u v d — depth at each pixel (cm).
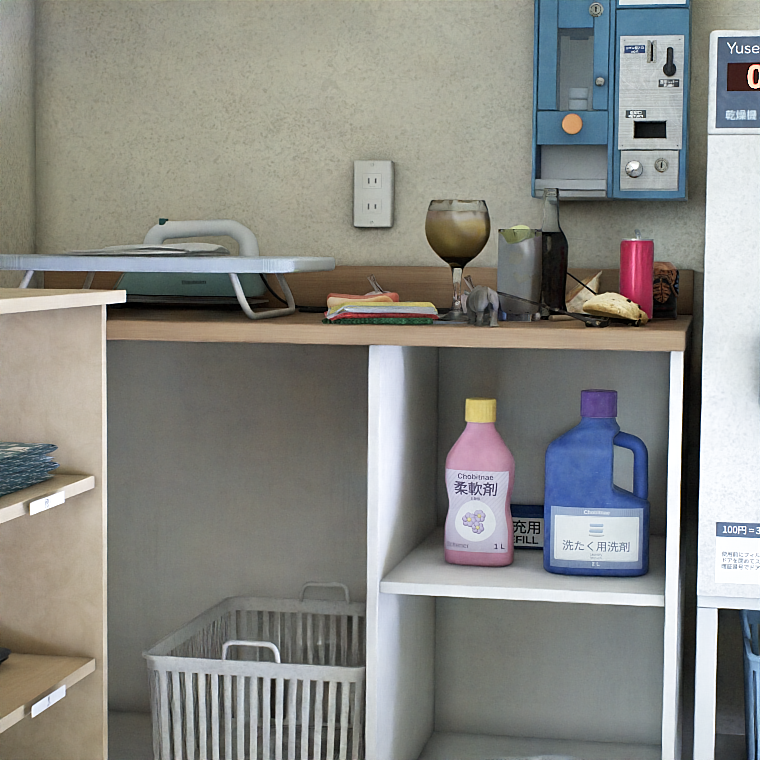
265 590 326.8
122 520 331.2
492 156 314.4
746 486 254.8
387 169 315.3
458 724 321.5
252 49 321.5
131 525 331.0
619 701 315.4
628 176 291.1
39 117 330.5
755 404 253.7
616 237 311.2
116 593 332.6
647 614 313.2
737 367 253.8
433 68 315.3
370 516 265.1
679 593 268.6
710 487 255.9
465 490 279.3
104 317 254.4
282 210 322.7
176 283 313.2
